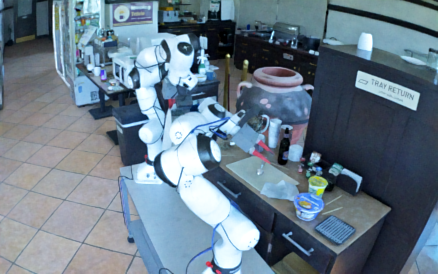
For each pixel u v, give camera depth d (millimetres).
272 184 1674
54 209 2628
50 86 5741
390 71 1391
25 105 4828
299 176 1778
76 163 3346
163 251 1458
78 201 2770
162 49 1322
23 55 8604
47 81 6041
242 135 1398
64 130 4052
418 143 1351
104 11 4394
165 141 1643
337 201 1577
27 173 3082
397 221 1526
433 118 1257
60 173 3146
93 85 4783
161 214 1699
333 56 1645
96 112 4564
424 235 1555
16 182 2913
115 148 3699
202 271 1364
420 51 4324
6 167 3135
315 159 1857
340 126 1723
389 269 1606
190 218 1686
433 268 2102
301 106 3136
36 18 11082
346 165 1748
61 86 5740
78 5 4145
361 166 1664
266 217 1624
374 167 1595
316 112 1839
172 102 1541
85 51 4025
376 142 1554
